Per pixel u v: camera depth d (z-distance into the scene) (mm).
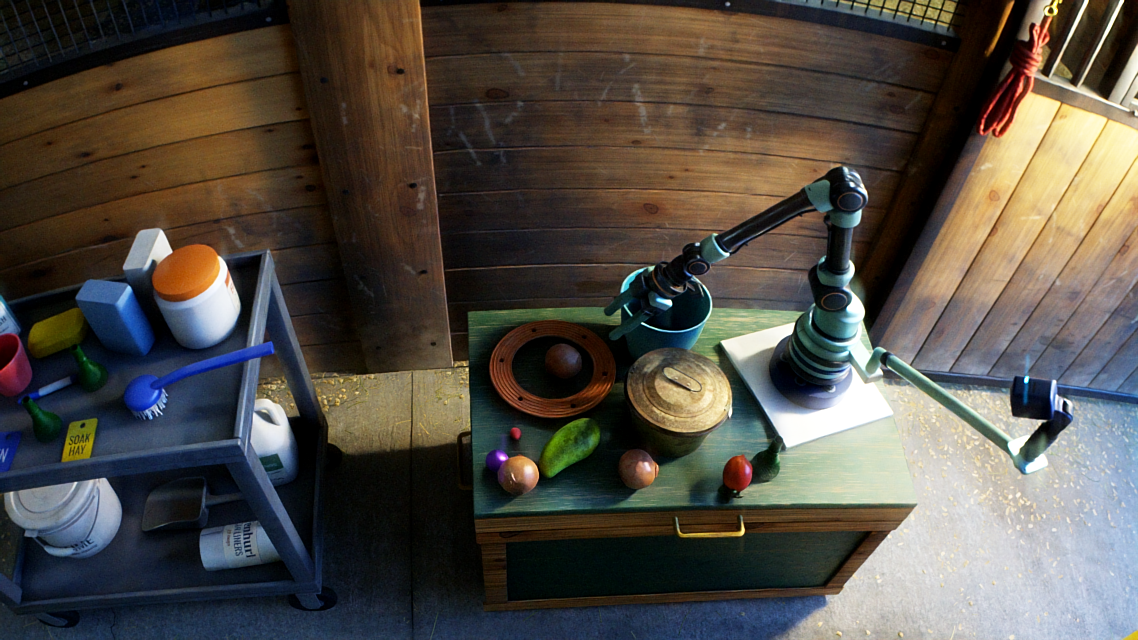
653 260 1982
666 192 1749
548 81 1428
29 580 1933
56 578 1935
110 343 1402
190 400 1390
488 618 2118
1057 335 2068
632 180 1712
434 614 2119
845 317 1448
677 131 1566
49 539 1814
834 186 1159
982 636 2125
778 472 1624
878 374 1516
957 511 2244
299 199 1688
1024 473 1161
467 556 2169
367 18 1217
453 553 2171
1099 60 2712
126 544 1965
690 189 1739
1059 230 1643
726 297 2123
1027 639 2125
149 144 1439
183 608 2115
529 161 1646
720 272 2025
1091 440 2354
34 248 1650
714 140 1588
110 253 1736
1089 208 1544
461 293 2072
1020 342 2120
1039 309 1961
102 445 1362
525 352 1719
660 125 1550
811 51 1322
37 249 1656
